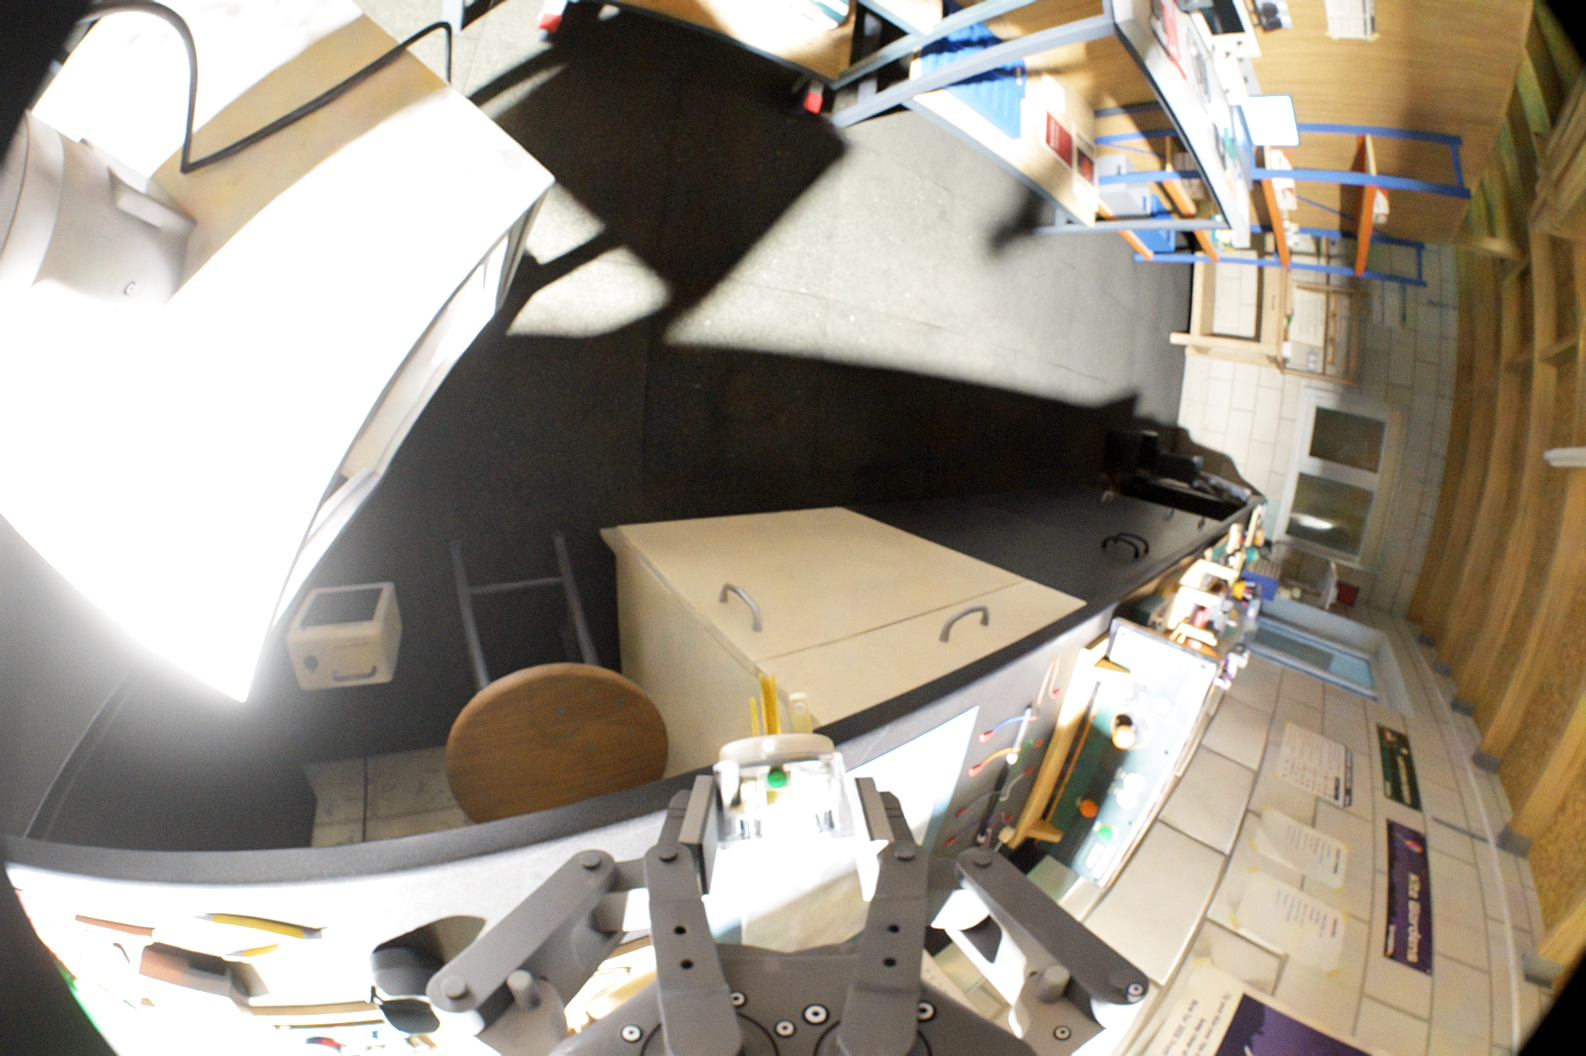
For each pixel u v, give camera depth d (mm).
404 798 779
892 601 779
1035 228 1813
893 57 844
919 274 1532
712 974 65
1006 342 1895
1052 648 639
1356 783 884
